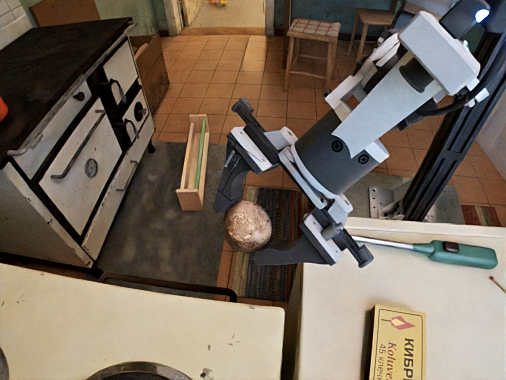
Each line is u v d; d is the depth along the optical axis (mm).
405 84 158
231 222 282
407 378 285
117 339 334
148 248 1416
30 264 1364
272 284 1289
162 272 1338
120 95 1262
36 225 944
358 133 197
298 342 356
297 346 364
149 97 1935
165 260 1375
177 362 319
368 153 207
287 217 1499
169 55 2647
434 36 109
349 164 213
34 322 343
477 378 295
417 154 1760
